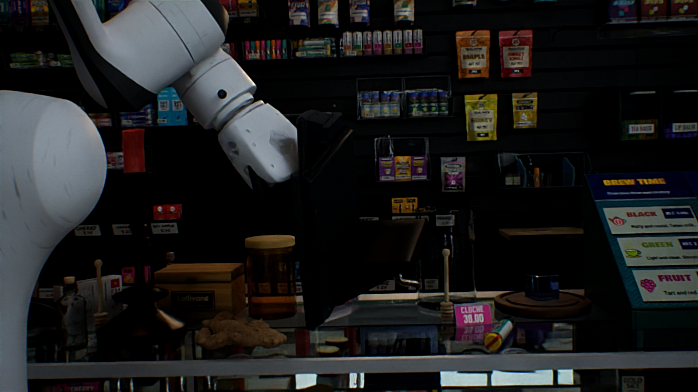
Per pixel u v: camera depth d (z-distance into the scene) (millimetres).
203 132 2583
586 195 1139
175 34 745
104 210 2613
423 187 2558
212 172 2590
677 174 1133
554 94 2518
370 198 2566
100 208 2613
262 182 834
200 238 2606
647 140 2491
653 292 970
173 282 1107
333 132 815
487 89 2528
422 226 824
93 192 488
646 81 2501
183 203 2607
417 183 2558
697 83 2348
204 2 754
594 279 1111
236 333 895
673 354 835
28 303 516
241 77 852
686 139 2502
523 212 2563
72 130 468
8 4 2437
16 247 467
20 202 449
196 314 1101
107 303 1167
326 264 773
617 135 2383
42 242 480
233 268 1118
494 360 845
